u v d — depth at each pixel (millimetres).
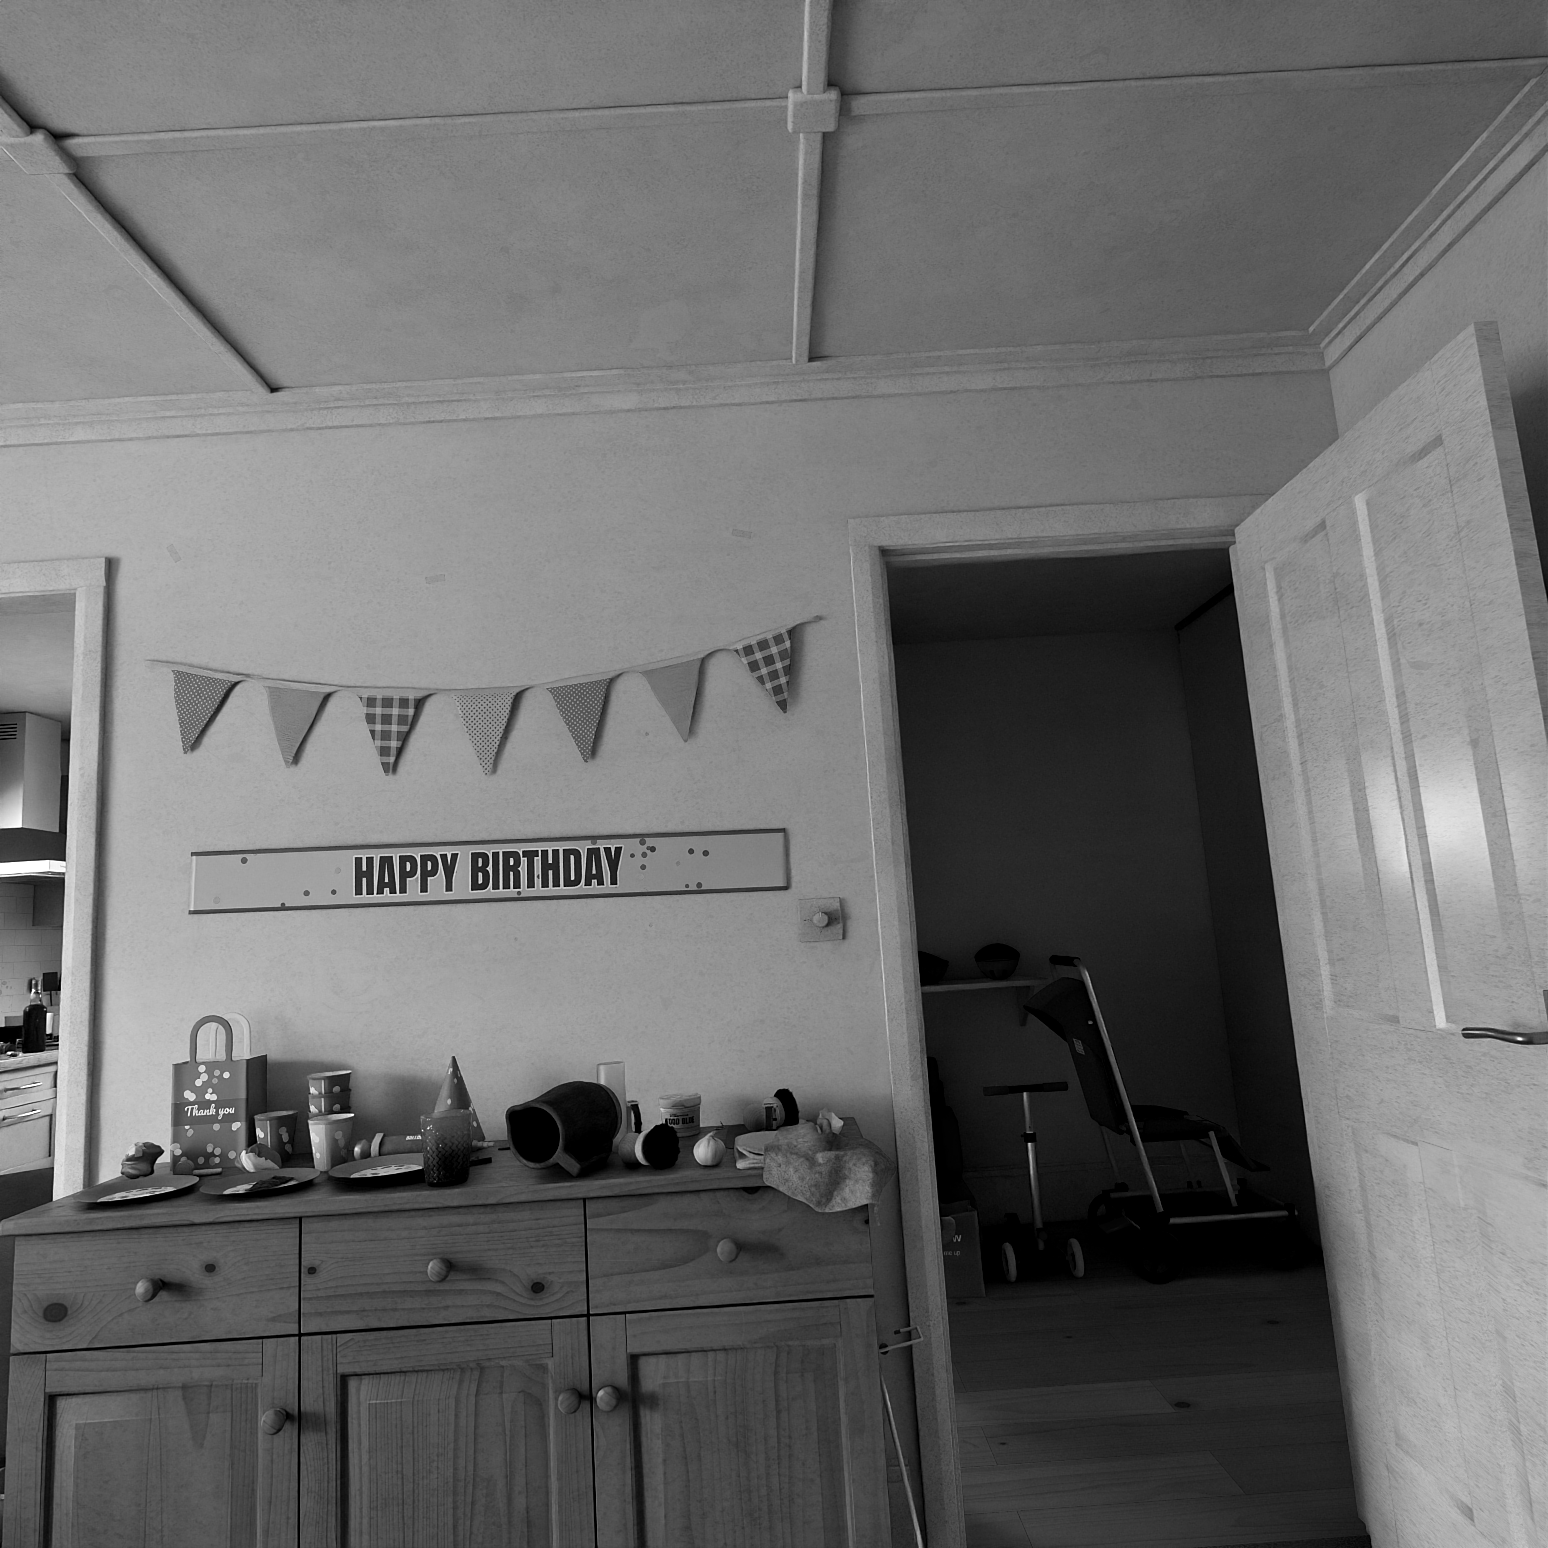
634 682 2235
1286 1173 3942
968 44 1482
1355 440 1813
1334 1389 2658
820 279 1997
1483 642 1526
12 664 4102
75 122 1519
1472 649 1567
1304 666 2035
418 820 2189
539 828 2188
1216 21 1470
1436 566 1626
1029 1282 3574
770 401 2320
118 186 1647
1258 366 2331
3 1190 2616
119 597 2260
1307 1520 2106
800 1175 1650
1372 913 1861
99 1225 1651
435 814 2191
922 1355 2020
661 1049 2121
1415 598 1682
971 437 2321
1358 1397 1995
